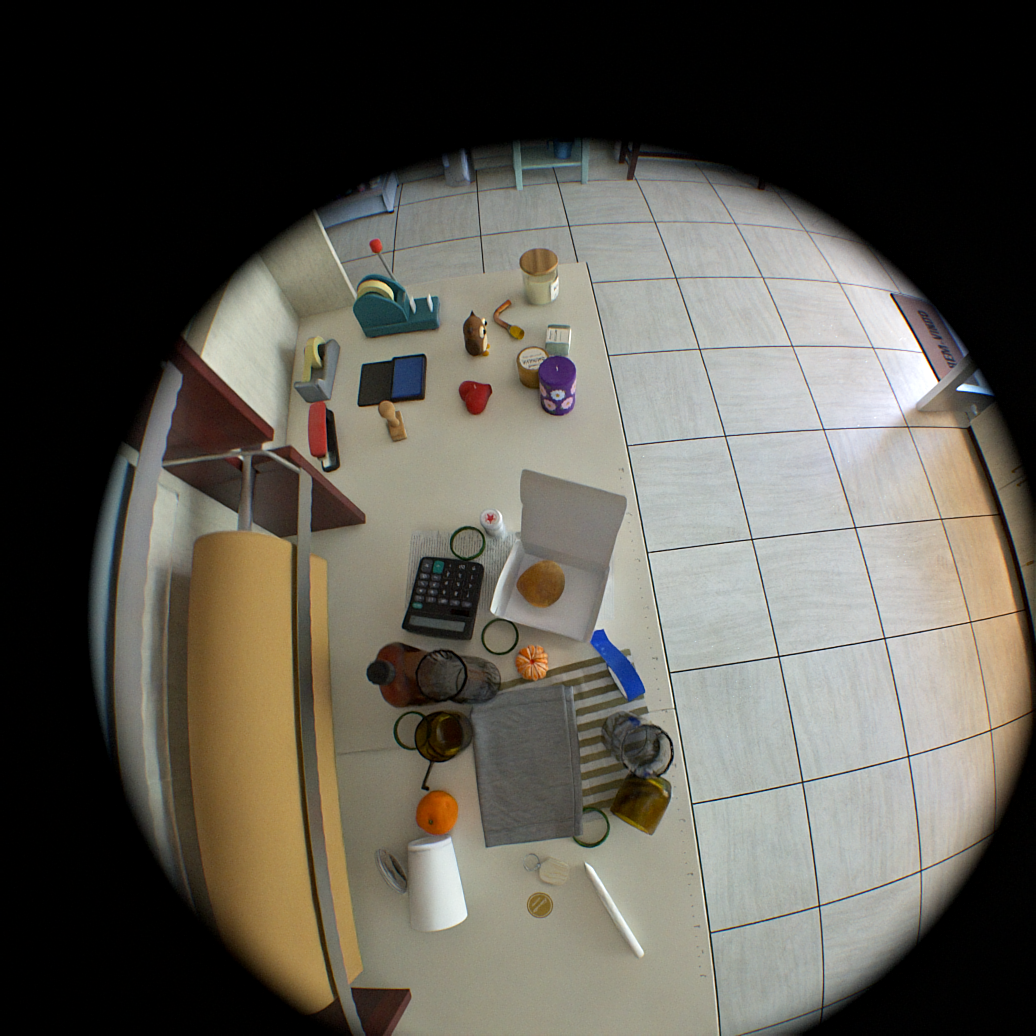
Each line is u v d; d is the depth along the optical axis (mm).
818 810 1517
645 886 659
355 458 803
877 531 1732
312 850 462
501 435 811
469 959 635
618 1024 613
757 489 1764
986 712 1580
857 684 1608
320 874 465
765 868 1479
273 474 570
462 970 631
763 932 1432
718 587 1682
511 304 876
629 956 636
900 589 1683
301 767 487
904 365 1914
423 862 599
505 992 624
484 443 807
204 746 418
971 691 1598
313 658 549
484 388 796
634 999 622
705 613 1662
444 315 871
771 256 2046
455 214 2105
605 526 643
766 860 1484
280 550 513
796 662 1625
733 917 1445
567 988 626
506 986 626
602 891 645
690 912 650
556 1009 618
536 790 680
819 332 1939
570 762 688
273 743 455
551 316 868
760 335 1926
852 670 1619
